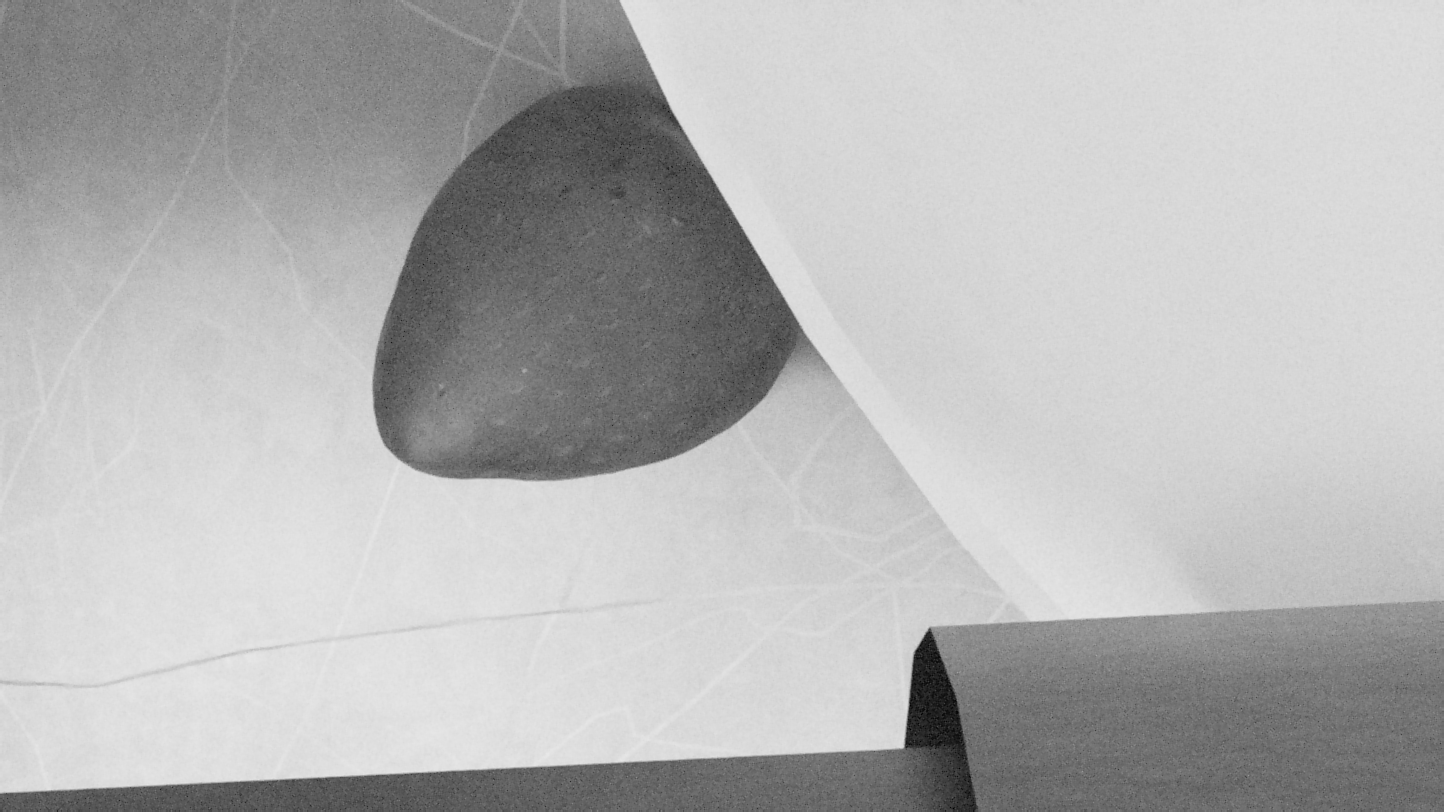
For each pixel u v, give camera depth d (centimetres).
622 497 22.0
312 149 21.6
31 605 23.0
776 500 21.8
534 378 19.4
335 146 21.6
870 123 12.5
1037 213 13.3
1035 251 13.2
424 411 19.7
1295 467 13.8
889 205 12.4
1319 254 15.0
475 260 19.5
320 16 21.4
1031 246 13.2
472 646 22.5
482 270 19.4
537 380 19.4
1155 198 14.2
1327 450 14.1
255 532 22.5
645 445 19.8
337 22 21.3
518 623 22.4
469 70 21.3
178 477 22.5
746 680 22.3
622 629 22.3
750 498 21.9
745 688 22.3
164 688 23.0
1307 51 15.6
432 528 22.3
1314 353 14.6
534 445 19.6
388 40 21.3
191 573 22.7
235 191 21.8
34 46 21.7
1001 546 12.4
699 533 22.0
